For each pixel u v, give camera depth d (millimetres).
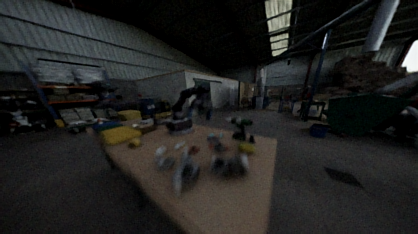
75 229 831
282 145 1976
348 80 6929
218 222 306
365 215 848
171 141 849
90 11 4881
